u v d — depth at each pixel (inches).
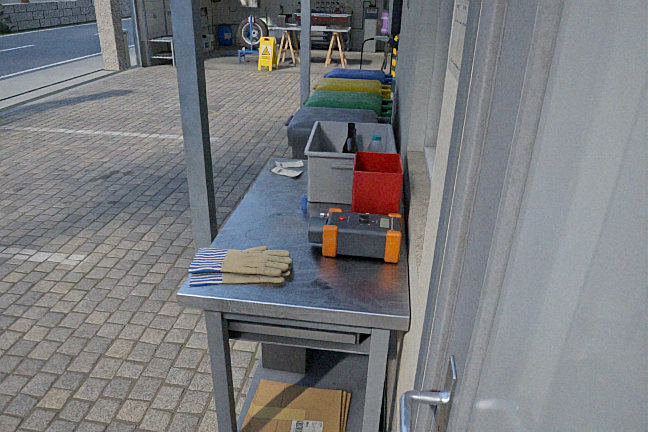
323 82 130.16
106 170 163.32
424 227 47.98
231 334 50.16
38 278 102.75
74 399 73.23
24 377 76.66
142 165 168.00
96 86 294.10
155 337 86.88
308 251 51.56
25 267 106.49
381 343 45.22
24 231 121.75
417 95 66.69
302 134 89.69
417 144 69.75
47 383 75.70
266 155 180.91
